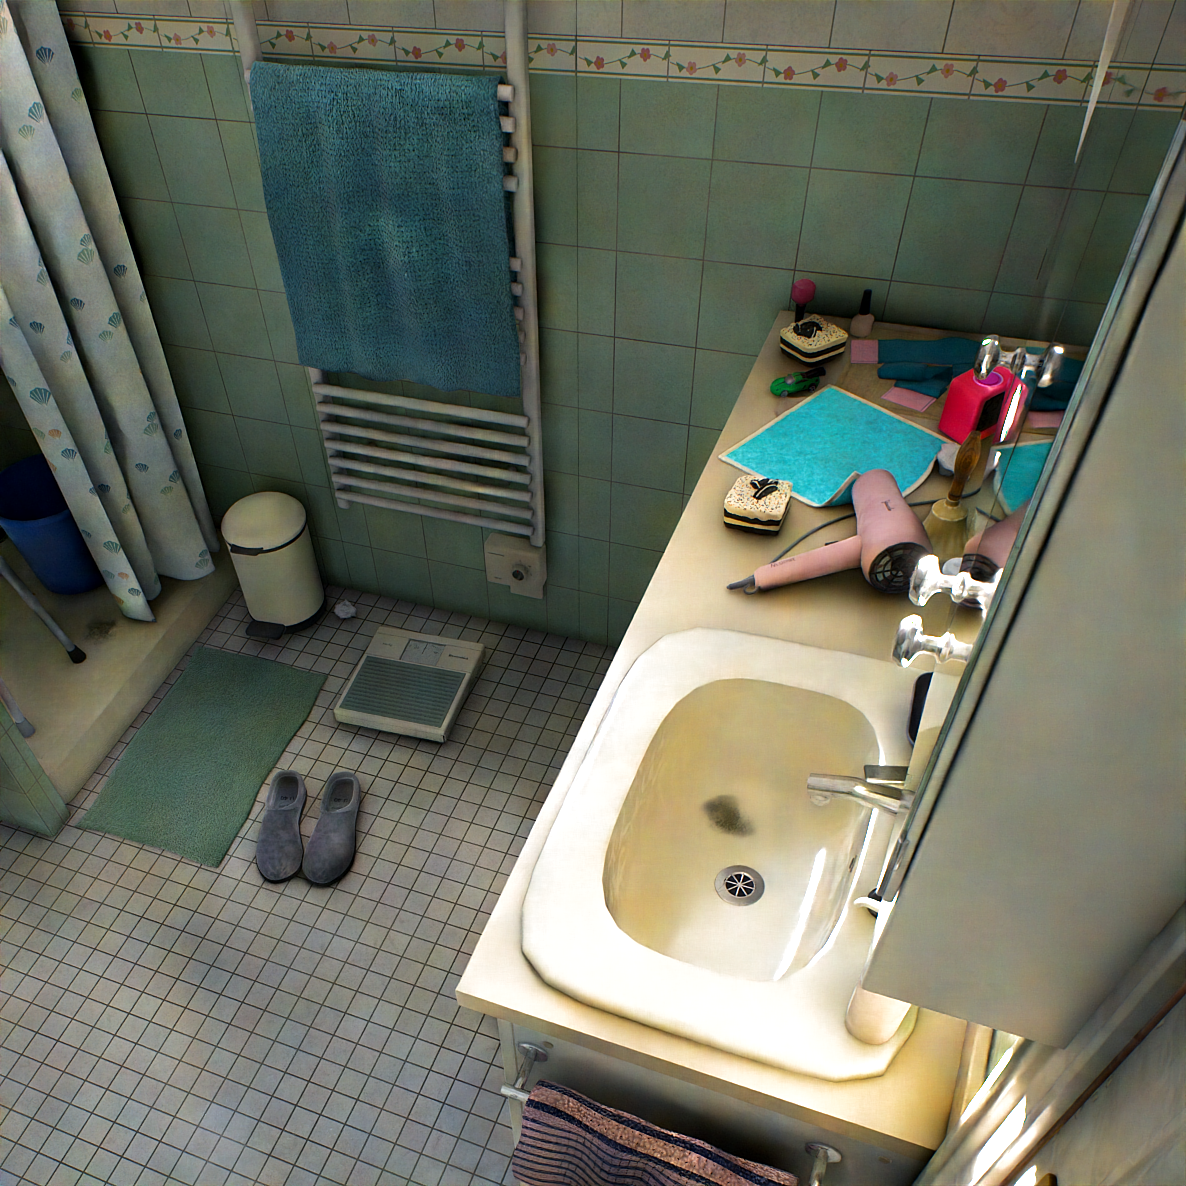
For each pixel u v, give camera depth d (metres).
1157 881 0.568
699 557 1.464
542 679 2.529
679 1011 1.064
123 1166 1.932
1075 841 0.569
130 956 2.189
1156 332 0.373
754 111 1.602
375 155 1.790
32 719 2.525
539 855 1.194
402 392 2.240
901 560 1.346
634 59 1.610
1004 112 1.486
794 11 1.491
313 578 2.635
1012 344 1.682
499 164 1.713
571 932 1.127
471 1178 1.862
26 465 2.709
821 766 1.350
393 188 1.792
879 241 1.671
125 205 2.154
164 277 2.251
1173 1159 0.519
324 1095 1.975
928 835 0.610
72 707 2.536
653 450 2.112
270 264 2.128
